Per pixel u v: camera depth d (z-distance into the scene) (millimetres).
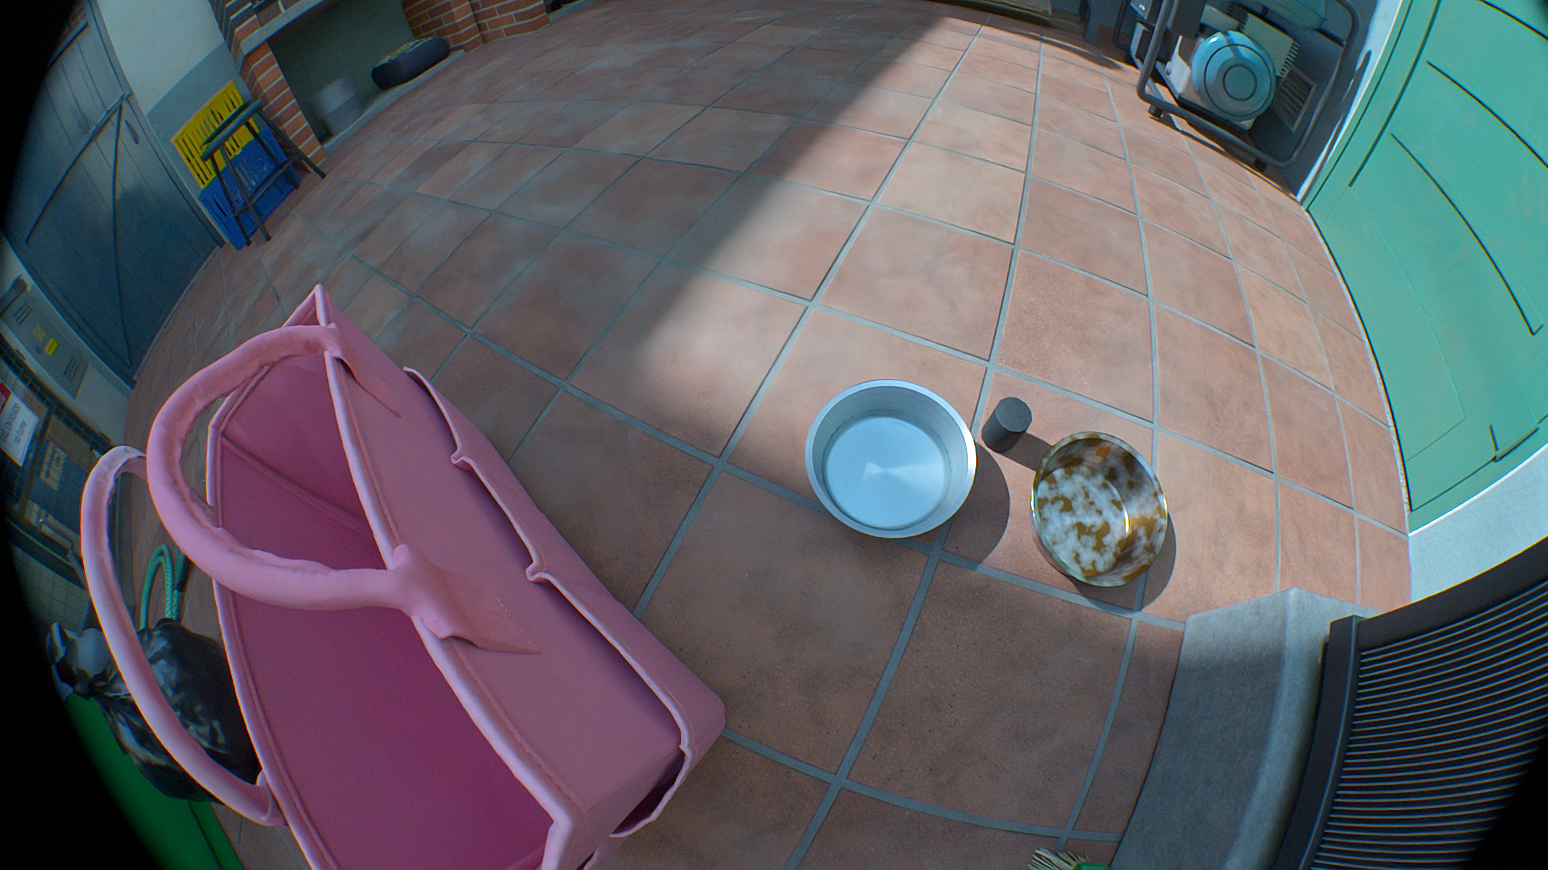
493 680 116
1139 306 507
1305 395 418
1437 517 210
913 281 529
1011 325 491
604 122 824
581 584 286
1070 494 379
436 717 204
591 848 99
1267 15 756
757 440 422
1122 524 358
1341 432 378
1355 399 404
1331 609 164
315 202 887
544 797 81
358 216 753
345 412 156
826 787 255
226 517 125
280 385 203
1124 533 352
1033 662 300
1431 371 281
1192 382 440
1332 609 163
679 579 351
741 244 572
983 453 408
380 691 172
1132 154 739
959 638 318
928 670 305
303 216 849
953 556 359
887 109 789
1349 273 531
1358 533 295
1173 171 717
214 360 526
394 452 189
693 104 832
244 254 825
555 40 1373
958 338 482
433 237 645
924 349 475
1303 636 161
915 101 814
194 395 75
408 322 529
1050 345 475
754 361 472
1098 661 292
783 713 290
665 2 1543
